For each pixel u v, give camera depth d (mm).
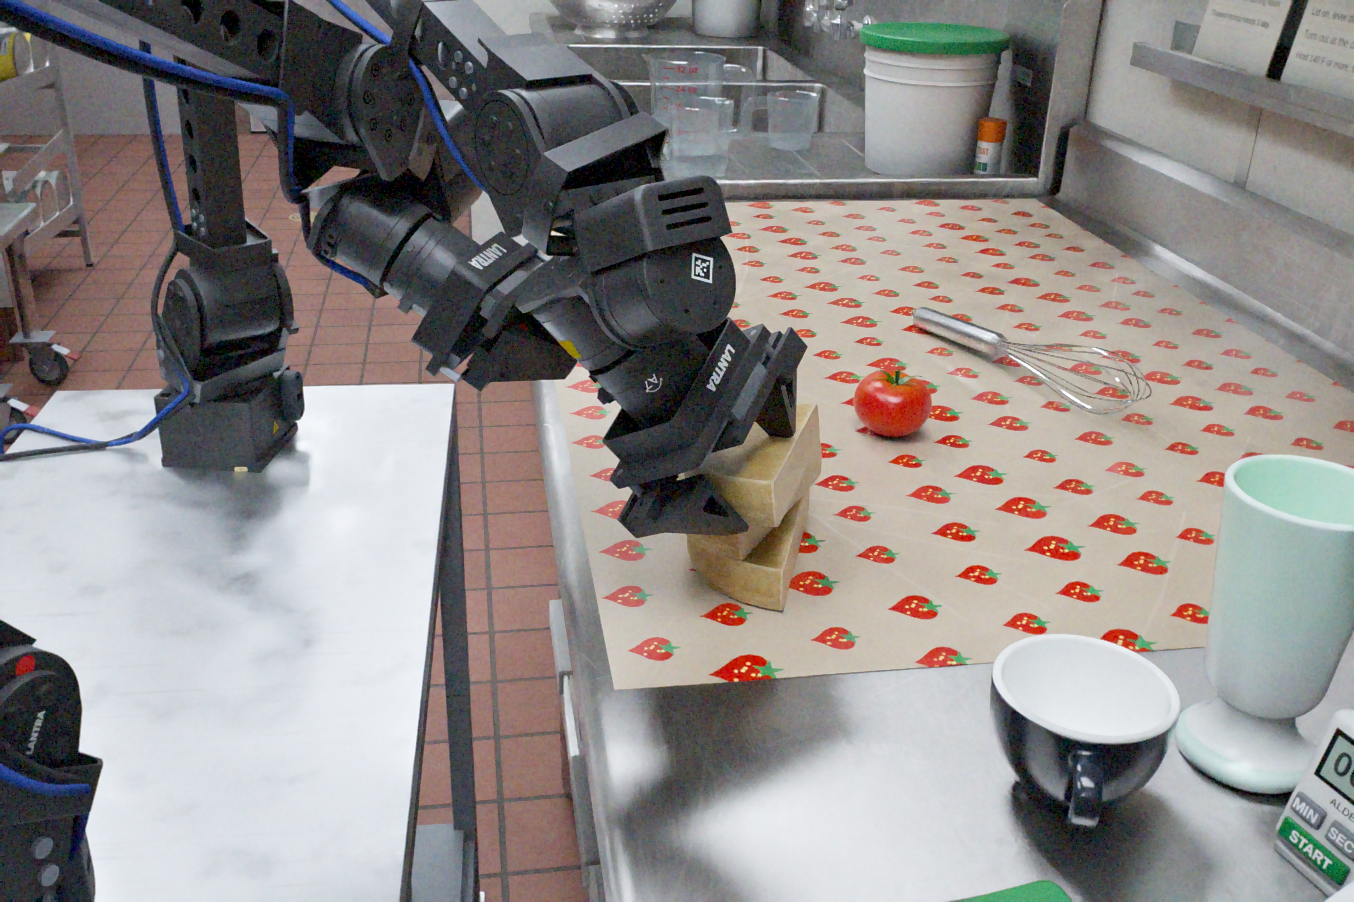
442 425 1230
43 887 582
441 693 2150
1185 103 1464
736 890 551
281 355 1123
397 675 860
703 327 625
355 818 733
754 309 1251
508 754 2011
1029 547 833
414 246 764
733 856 570
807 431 794
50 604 926
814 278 1348
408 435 1207
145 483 1102
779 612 753
